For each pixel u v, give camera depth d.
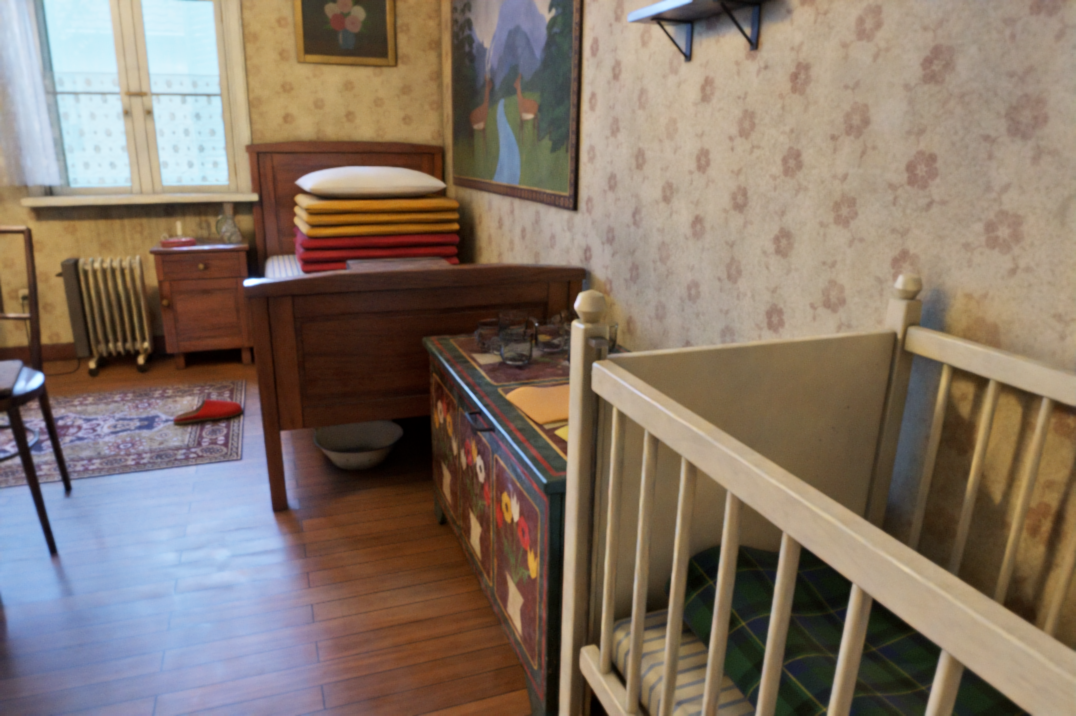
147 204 3.641
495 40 3.023
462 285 2.217
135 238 3.666
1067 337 0.937
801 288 1.423
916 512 1.139
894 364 1.142
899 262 1.190
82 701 1.429
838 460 1.166
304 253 3.244
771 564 1.044
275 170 3.766
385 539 2.073
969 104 1.039
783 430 1.104
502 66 2.954
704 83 1.664
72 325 3.383
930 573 0.458
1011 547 0.985
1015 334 1.007
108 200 3.453
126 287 3.475
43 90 3.361
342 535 2.089
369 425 2.715
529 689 1.430
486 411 1.494
